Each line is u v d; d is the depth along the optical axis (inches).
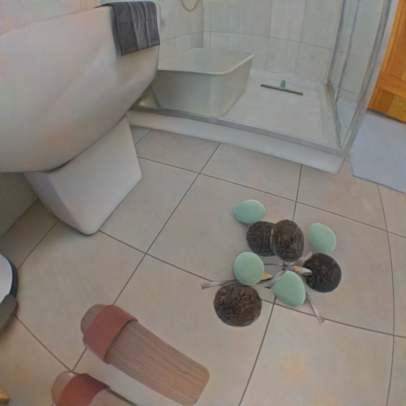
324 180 25.57
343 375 11.38
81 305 15.44
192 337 14.24
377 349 12.17
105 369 12.23
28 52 6.52
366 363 11.62
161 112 31.03
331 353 12.68
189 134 32.20
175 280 17.35
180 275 17.66
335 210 22.20
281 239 17.56
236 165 27.38
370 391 10.06
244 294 15.09
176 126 32.08
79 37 8.30
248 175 26.08
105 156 18.77
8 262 16.24
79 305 15.42
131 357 11.60
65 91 9.29
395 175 26.35
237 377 12.21
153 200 23.43
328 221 21.20
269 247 17.77
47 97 8.56
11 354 11.55
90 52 9.39
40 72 7.54
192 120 30.21
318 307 15.31
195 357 13.24
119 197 22.55
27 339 12.75
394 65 33.93
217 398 11.25
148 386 10.42
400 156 30.08
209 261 18.55
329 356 12.55
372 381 10.55
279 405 10.62
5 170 9.60
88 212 18.64
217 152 29.31
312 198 23.46
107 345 10.80
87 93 10.68
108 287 16.71
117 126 18.98
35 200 23.58
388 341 12.39
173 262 18.48
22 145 8.89
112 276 17.42
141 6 10.75
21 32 5.72
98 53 9.90
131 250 19.23
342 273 17.15
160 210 22.47
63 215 19.24
